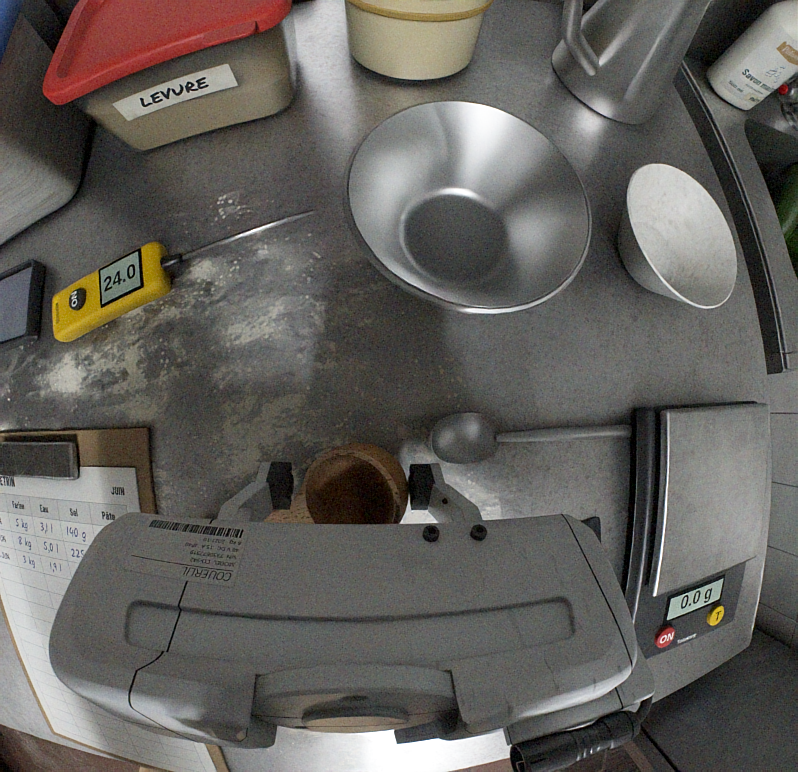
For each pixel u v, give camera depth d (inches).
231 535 4.47
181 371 7.58
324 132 7.57
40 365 7.35
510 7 7.64
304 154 7.56
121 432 7.39
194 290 7.55
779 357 9.30
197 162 7.43
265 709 2.91
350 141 7.60
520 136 5.99
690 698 22.29
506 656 3.38
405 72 7.12
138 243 7.43
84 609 2.91
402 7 5.03
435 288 6.57
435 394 7.84
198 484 7.66
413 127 5.99
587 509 8.07
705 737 17.49
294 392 7.71
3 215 5.91
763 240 8.82
